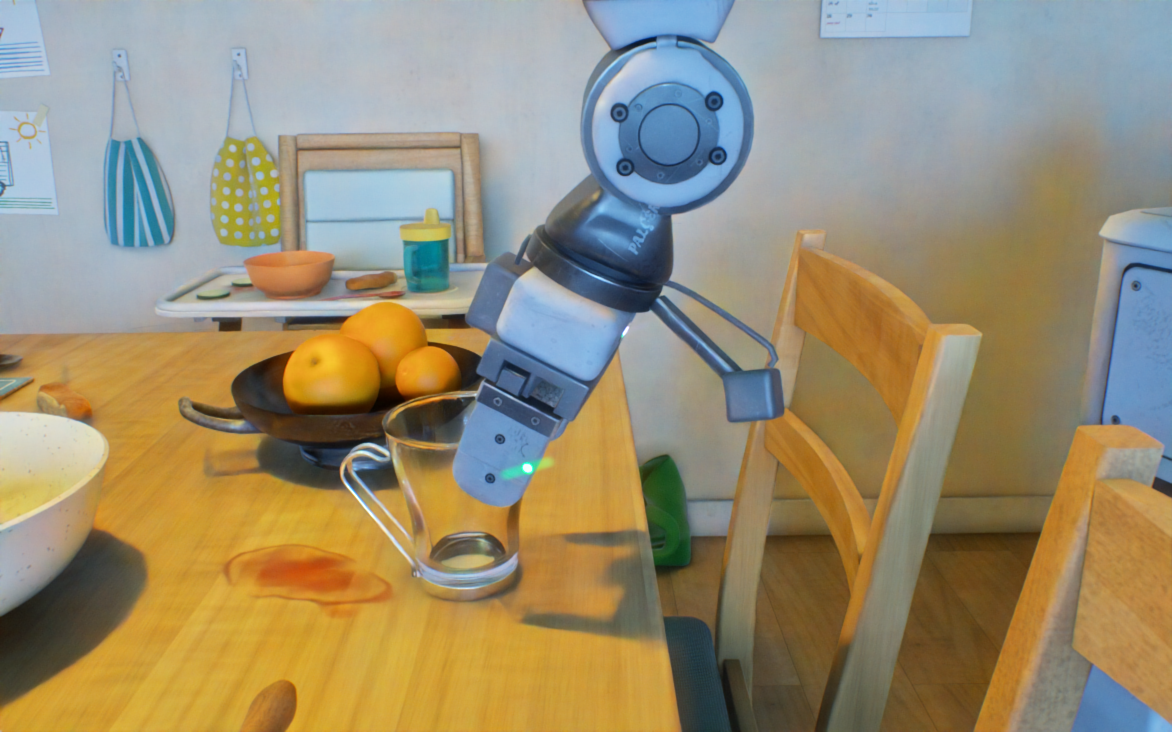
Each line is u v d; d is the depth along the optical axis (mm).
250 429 664
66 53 1896
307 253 1423
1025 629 401
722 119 403
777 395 442
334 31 1887
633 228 429
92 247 2003
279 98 1922
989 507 2162
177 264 2014
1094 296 2041
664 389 2094
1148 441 373
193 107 1926
